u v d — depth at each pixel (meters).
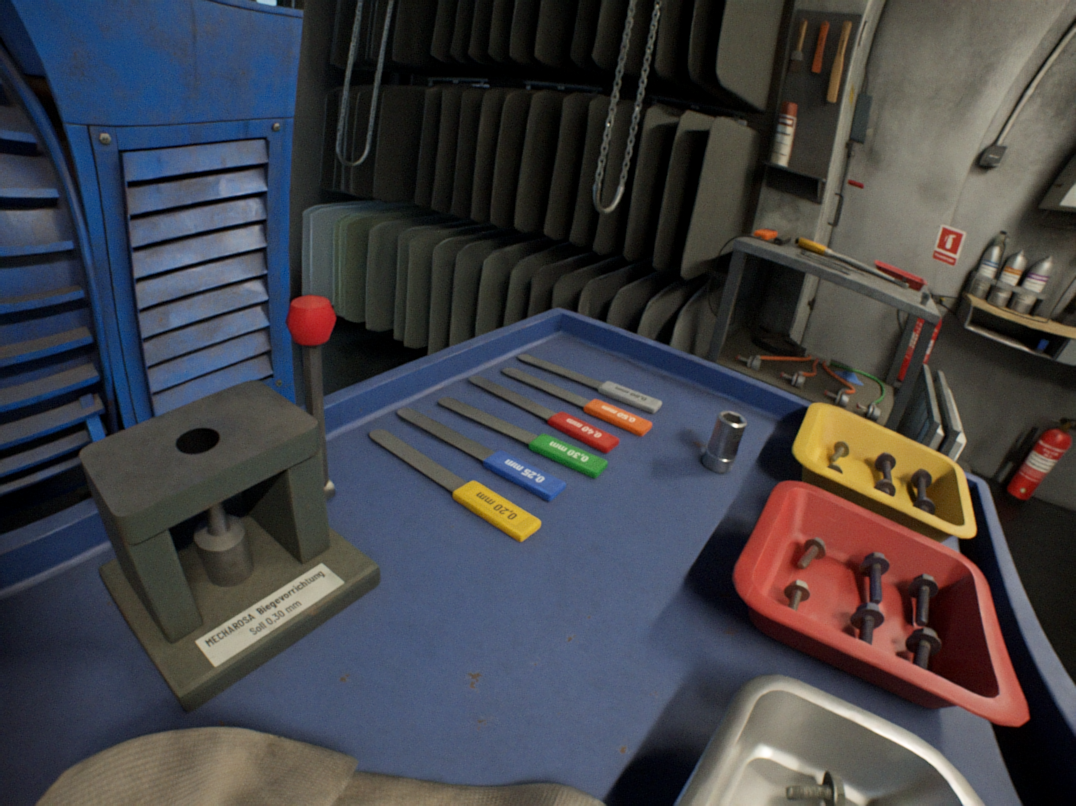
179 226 0.581
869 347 2.468
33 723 0.151
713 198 1.570
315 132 2.467
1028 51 1.688
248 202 0.660
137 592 0.182
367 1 1.884
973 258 2.000
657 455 0.377
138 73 0.467
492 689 0.205
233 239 0.661
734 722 0.168
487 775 0.170
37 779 0.139
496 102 1.783
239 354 0.738
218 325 0.695
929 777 0.150
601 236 1.722
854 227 2.315
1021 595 0.243
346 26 2.001
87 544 0.216
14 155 0.453
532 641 0.230
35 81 0.524
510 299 1.996
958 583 0.251
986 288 1.941
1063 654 1.289
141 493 0.155
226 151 0.594
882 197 2.174
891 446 0.389
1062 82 1.670
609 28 1.446
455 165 2.011
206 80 0.529
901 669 0.187
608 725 0.195
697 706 0.205
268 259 0.715
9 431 0.508
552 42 1.595
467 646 0.223
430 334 2.260
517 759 0.178
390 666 0.207
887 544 0.279
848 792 0.164
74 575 0.204
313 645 0.209
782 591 0.267
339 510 0.286
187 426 0.192
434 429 0.364
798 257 1.426
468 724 0.189
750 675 0.220
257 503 0.236
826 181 1.684
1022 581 1.556
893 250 2.232
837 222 2.064
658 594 0.263
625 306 1.828
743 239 1.501
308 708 0.182
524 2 1.540
